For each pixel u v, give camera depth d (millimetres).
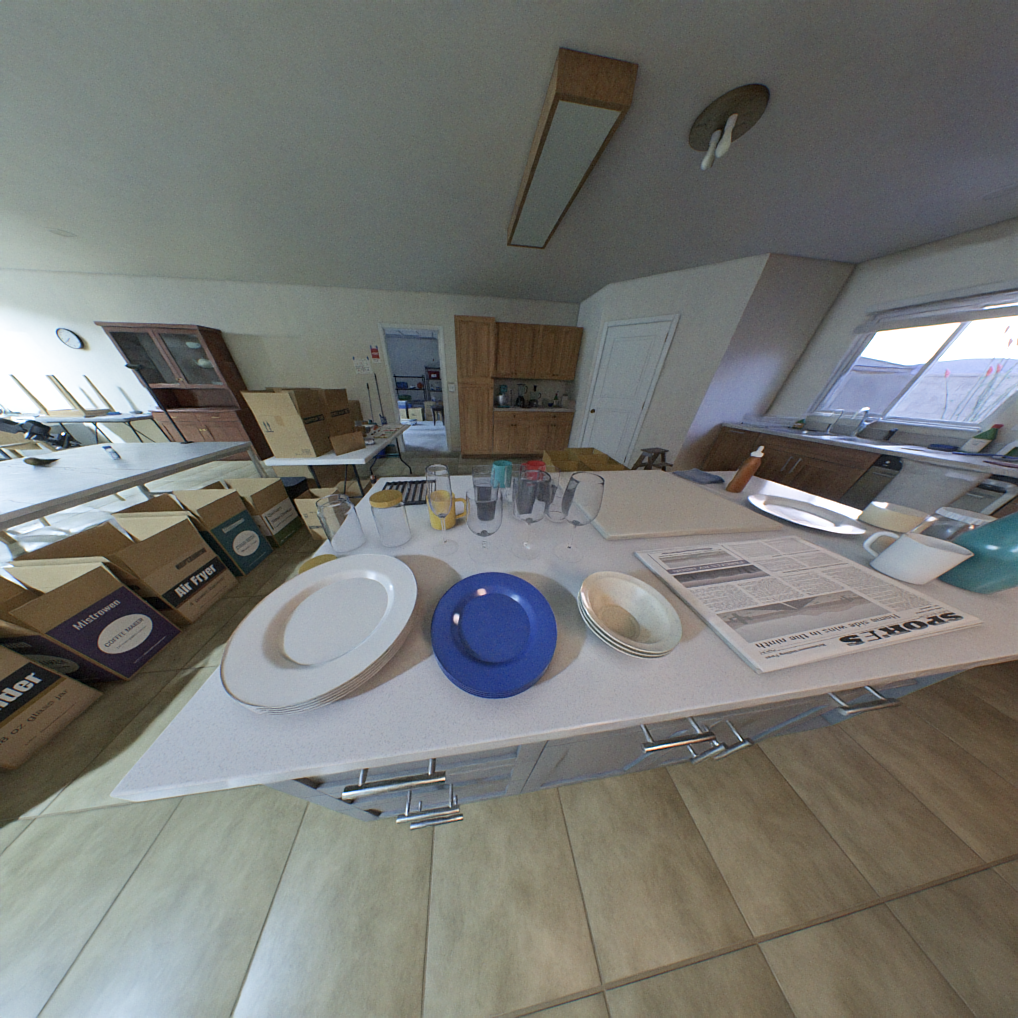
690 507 771
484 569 514
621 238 2005
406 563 525
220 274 2882
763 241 1965
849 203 1529
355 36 849
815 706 540
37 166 1396
